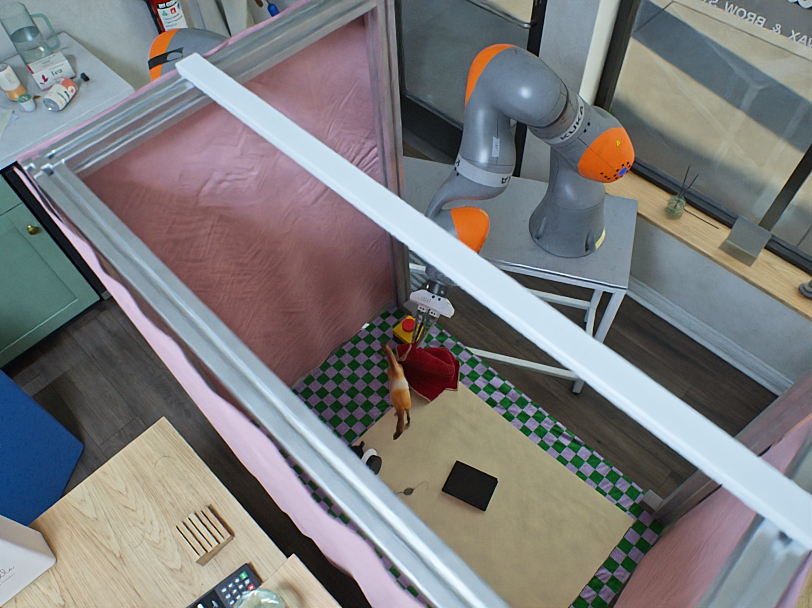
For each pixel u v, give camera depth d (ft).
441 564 1.668
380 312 8.859
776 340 7.572
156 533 4.812
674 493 4.553
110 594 4.572
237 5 8.758
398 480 5.081
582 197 5.750
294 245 4.383
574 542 4.781
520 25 7.335
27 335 8.164
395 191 4.615
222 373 1.999
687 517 4.365
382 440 5.274
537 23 7.350
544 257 6.230
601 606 4.530
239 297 4.253
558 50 7.175
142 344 8.655
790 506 1.675
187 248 3.597
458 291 9.028
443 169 6.940
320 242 4.576
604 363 1.930
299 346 5.251
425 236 2.226
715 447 1.772
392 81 3.851
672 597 2.902
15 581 4.473
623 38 7.000
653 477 7.465
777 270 7.216
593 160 5.065
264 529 7.233
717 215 7.604
